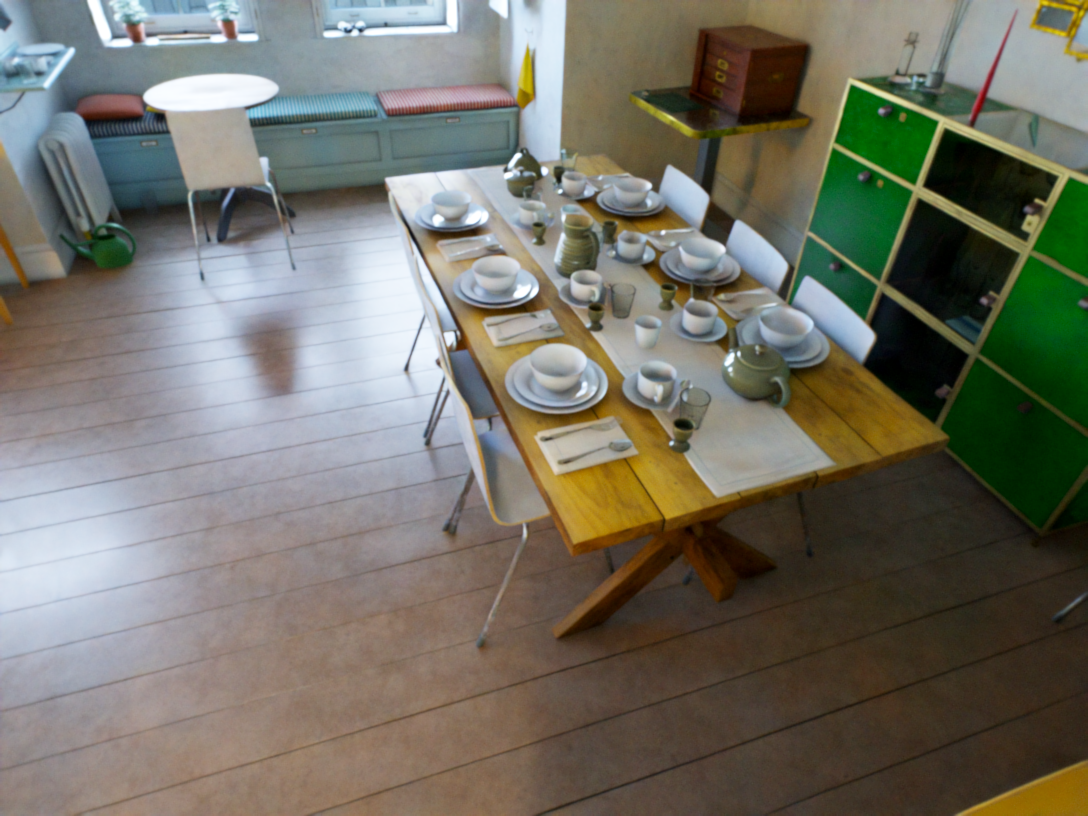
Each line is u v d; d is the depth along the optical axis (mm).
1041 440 2269
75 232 3842
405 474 2555
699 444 1596
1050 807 978
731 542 2057
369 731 1825
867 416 1690
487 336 1917
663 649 2031
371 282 3636
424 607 2120
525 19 4184
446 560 2259
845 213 2923
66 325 3251
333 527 2354
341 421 2775
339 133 4354
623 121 4058
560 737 1825
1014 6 2480
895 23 2972
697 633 2074
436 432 2738
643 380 1667
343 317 3364
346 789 1714
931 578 2251
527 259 2270
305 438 2692
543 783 1736
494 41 4743
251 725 1829
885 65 3062
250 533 2325
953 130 2370
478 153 4711
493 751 1793
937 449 1650
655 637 2060
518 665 1980
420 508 2429
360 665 1968
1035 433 2285
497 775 1748
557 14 3692
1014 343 2298
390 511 2415
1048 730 1872
